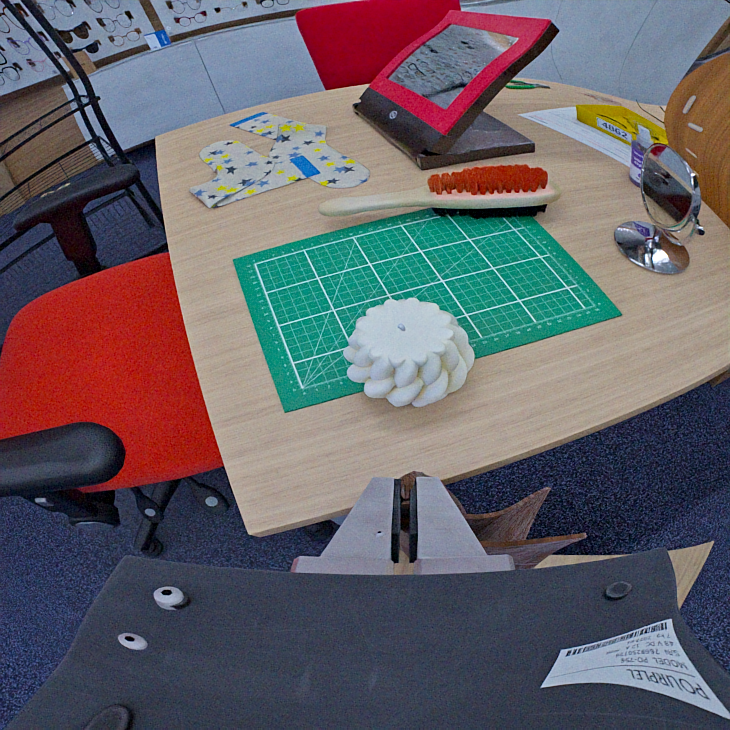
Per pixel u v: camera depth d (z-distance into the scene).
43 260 1.752
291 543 1.053
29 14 1.079
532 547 0.186
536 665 0.058
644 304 0.428
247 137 0.685
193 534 1.089
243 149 0.659
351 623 0.079
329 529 1.048
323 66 1.012
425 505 0.143
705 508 0.918
